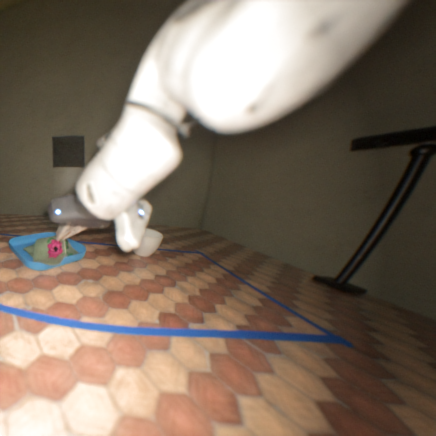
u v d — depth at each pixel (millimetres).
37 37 603
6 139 936
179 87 51
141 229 148
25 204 1030
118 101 607
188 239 421
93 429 66
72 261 339
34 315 206
